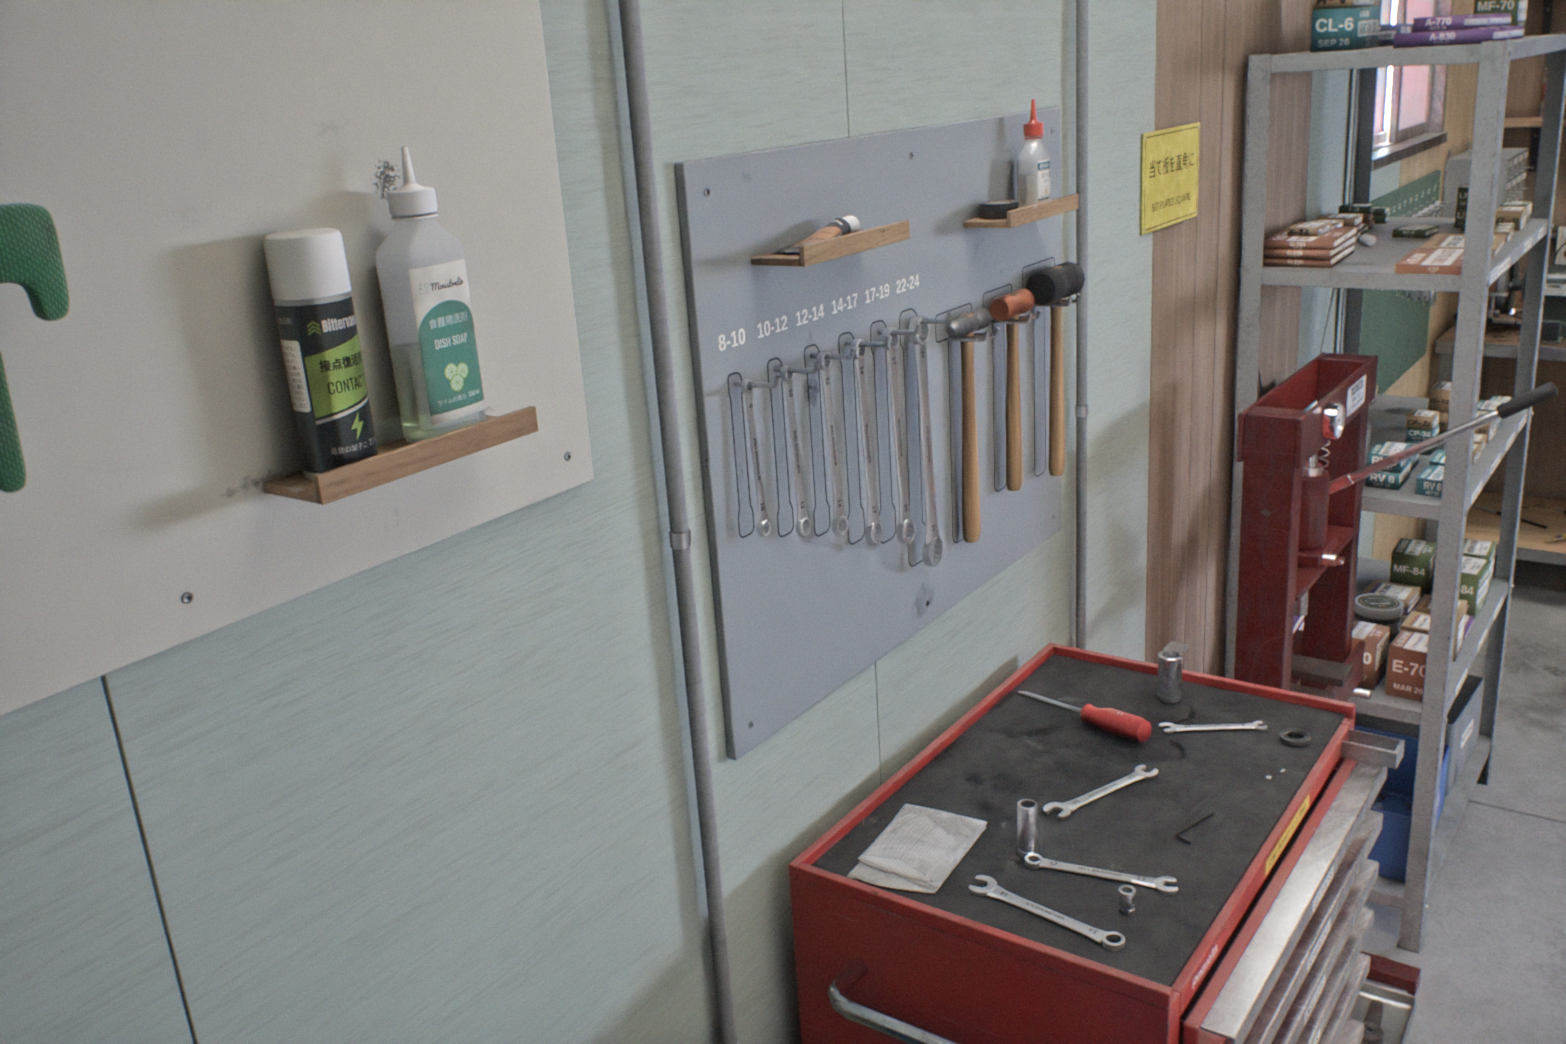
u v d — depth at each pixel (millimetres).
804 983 1547
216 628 911
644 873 1349
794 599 1482
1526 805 3292
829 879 1473
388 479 931
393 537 1023
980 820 1566
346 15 930
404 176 951
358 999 1070
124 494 846
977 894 1442
